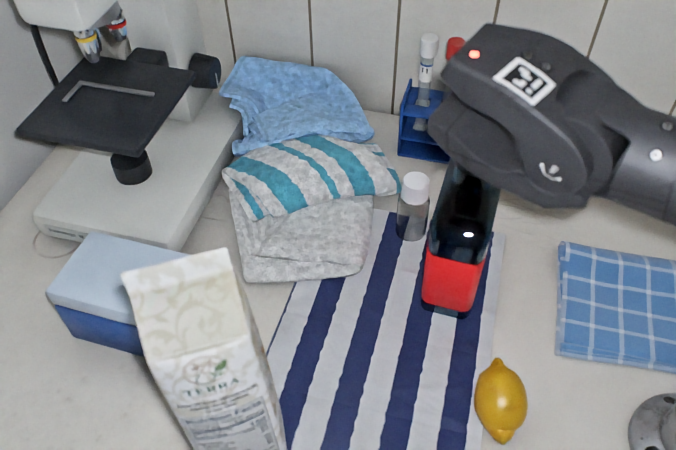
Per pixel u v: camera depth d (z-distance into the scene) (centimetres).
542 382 63.0
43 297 70.6
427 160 84.7
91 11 57.1
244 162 77.6
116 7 61.9
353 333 66.9
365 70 87.9
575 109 40.3
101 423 60.7
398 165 84.3
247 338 42.0
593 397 61.9
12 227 77.6
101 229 71.0
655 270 70.2
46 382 63.6
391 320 68.0
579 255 71.4
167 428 60.3
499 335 66.7
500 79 40.3
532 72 41.1
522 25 77.0
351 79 89.6
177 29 74.1
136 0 70.6
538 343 66.0
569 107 40.5
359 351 65.5
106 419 60.9
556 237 75.6
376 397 62.0
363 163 75.4
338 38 85.2
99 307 59.6
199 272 41.0
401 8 79.5
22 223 78.0
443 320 67.9
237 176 75.6
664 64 75.9
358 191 75.6
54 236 74.3
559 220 77.4
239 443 50.6
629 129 39.3
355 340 66.4
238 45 90.5
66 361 65.2
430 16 79.3
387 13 80.6
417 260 73.4
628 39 74.8
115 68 72.2
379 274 72.1
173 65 76.2
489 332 66.9
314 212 74.8
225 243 75.5
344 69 88.7
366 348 65.7
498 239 75.1
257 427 49.9
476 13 77.4
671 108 79.9
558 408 61.2
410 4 78.8
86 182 75.6
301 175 73.0
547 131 39.7
